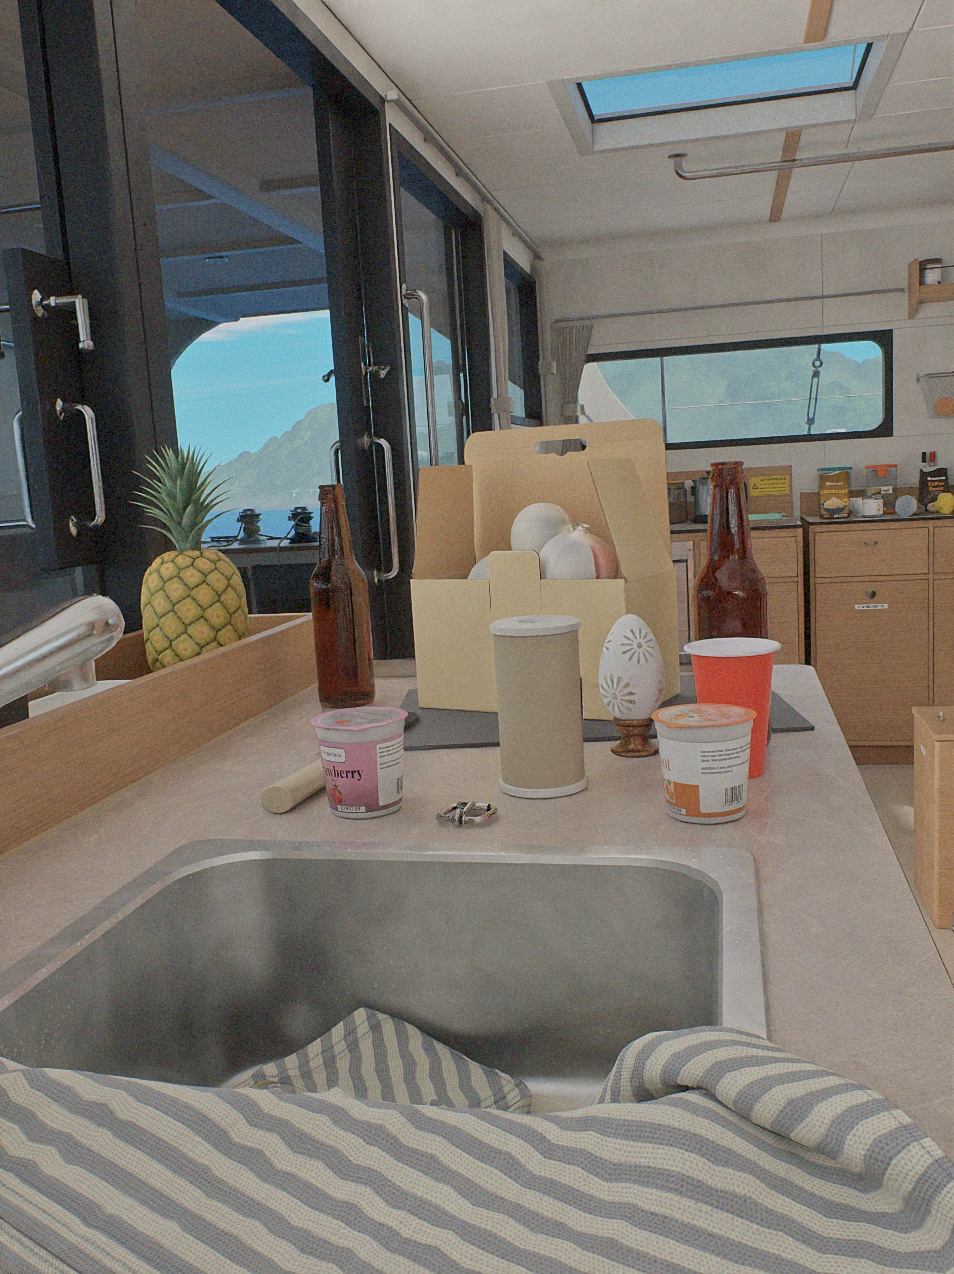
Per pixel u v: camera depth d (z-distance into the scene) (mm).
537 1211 341
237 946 694
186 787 865
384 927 682
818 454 4253
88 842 741
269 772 896
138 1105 401
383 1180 358
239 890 693
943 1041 430
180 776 900
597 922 653
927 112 2898
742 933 532
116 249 1305
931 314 4090
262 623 1337
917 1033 437
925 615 3825
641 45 2319
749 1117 363
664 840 679
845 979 486
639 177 3382
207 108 2632
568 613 990
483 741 940
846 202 3883
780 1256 315
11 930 597
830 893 582
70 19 1273
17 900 641
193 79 2442
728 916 553
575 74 2465
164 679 929
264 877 695
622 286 4311
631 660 858
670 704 1042
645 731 879
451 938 673
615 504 987
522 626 766
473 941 670
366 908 684
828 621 3898
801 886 593
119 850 721
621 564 964
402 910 679
